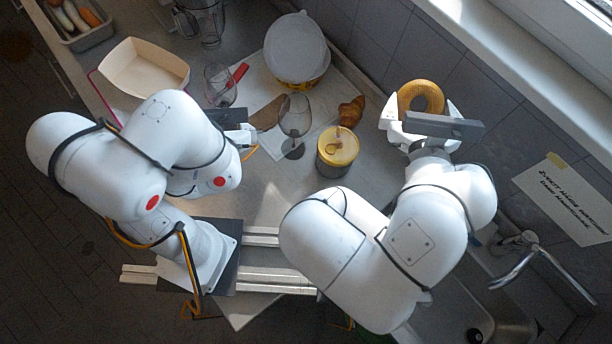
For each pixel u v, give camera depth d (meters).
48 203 1.758
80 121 0.382
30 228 1.703
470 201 0.414
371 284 0.342
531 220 0.826
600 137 0.573
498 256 0.882
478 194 0.414
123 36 1.082
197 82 1.026
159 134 0.361
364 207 0.560
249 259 0.833
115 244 1.697
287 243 0.374
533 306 0.842
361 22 0.908
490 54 0.638
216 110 0.636
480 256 0.885
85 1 1.131
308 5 1.057
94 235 1.708
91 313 1.568
